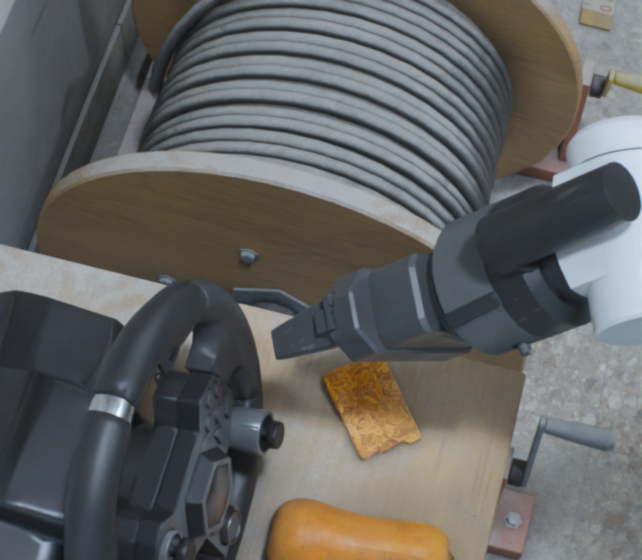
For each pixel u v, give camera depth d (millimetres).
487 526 1130
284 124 1614
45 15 1833
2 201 1845
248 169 1496
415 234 1511
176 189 1551
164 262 1711
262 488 1142
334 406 1171
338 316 959
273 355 1189
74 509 878
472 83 1730
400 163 1628
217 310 1007
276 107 1640
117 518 946
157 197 1577
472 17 1756
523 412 2007
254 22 1694
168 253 1688
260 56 1665
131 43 2232
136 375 902
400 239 1522
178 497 960
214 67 1690
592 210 811
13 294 1074
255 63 1664
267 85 1642
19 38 1760
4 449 999
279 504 1136
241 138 1617
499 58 1782
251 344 1075
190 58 1740
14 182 1875
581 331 2059
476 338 922
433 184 1651
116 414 890
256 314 1204
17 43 1757
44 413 1009
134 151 2140
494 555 1921
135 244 1690
